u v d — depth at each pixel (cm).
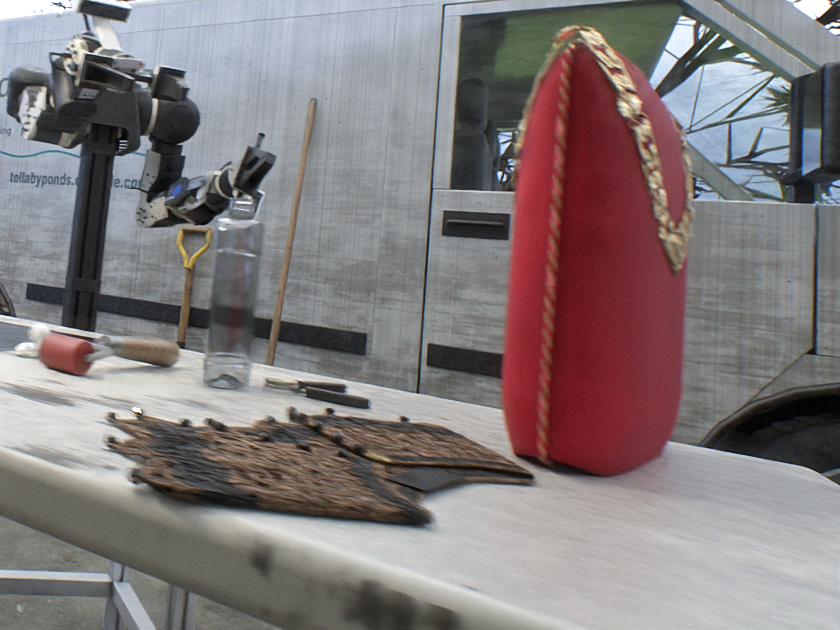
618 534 36.3
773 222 200.1
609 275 48.9
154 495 34.2
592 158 49.8
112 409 52.2
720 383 201.4
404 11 264.7
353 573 28.6
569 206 49.9
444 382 239.7
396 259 253.9
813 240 195.2
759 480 54.3
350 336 257.7
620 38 295.7
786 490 51.8
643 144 51.5
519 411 50.3
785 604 29.3
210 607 179.9
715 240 206.4
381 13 269.2
